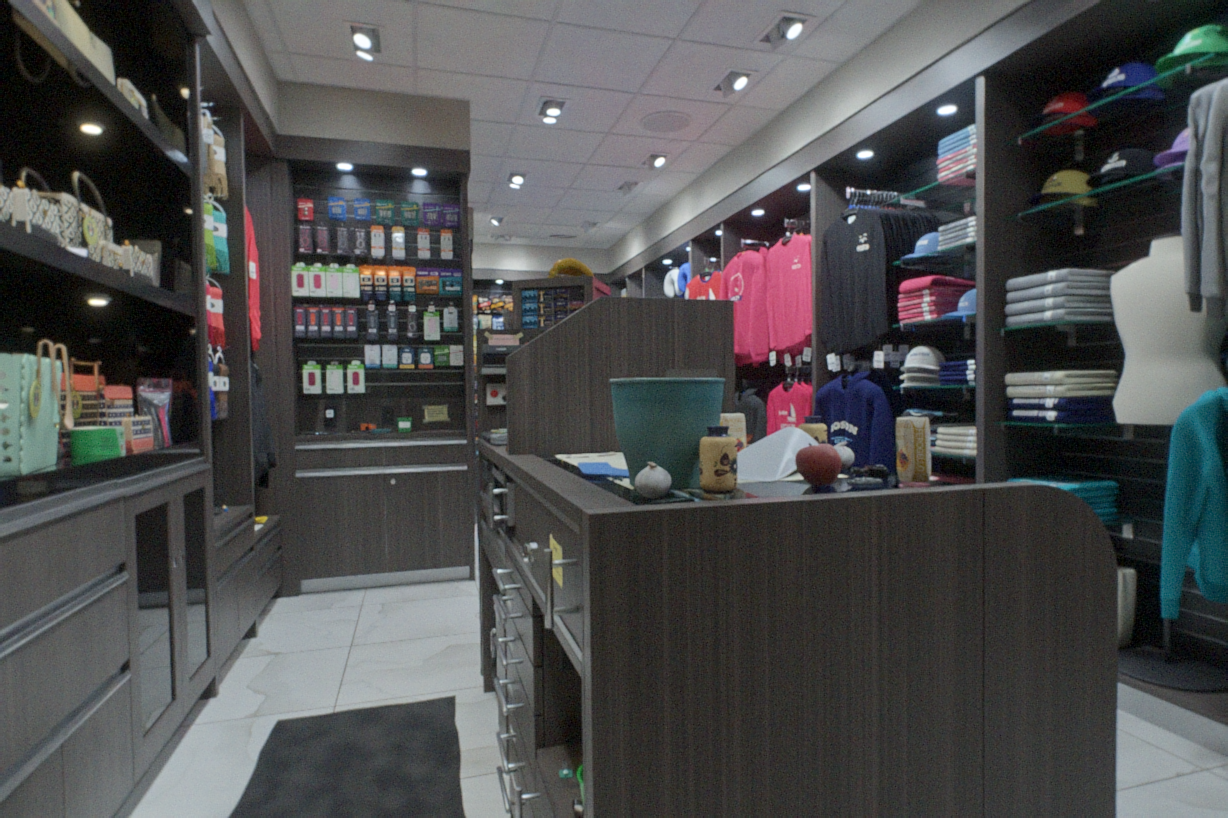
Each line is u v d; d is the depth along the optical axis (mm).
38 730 1352
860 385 3552
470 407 4037
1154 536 2555
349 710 2397
